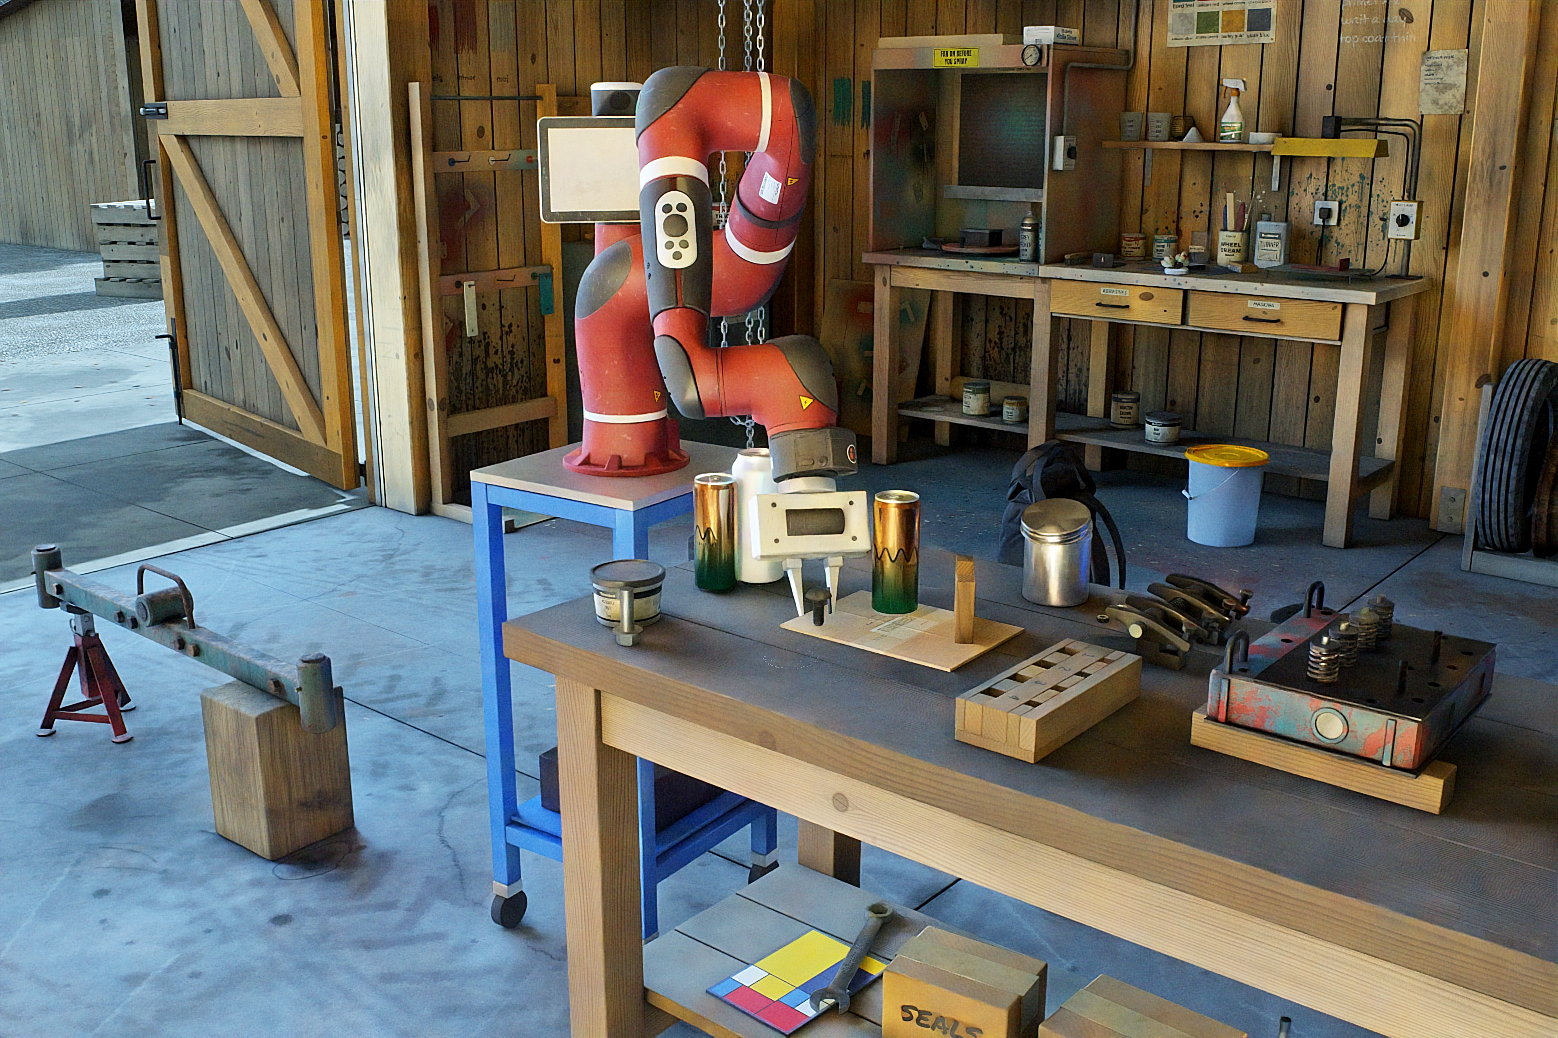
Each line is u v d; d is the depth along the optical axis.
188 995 2.403
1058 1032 1.664
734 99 1.918
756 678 1.614
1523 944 1.088
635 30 5.947
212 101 5.919
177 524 5.170
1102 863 1.302
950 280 5.686
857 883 2.270
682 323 1.805
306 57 5.165
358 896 2.718
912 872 2.812
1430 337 5.132
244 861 2.842
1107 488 5.689
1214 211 5.546
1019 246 5.906
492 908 2.592
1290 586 4.511
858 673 1.629
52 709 3.413
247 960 2.506
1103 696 1.494
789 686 1.592
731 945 2.025
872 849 2.900
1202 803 1.320
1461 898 1.155
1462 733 1.466
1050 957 2.525
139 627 3.163
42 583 3.445
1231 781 1.363
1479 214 4.817
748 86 1.925
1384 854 1.225
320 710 2.761
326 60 5.151
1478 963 1.100
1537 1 4.643
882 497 1.781
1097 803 1.321
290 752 2.829
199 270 6.476
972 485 5.733
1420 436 5.223
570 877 1.854
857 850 2.254
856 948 1.997
